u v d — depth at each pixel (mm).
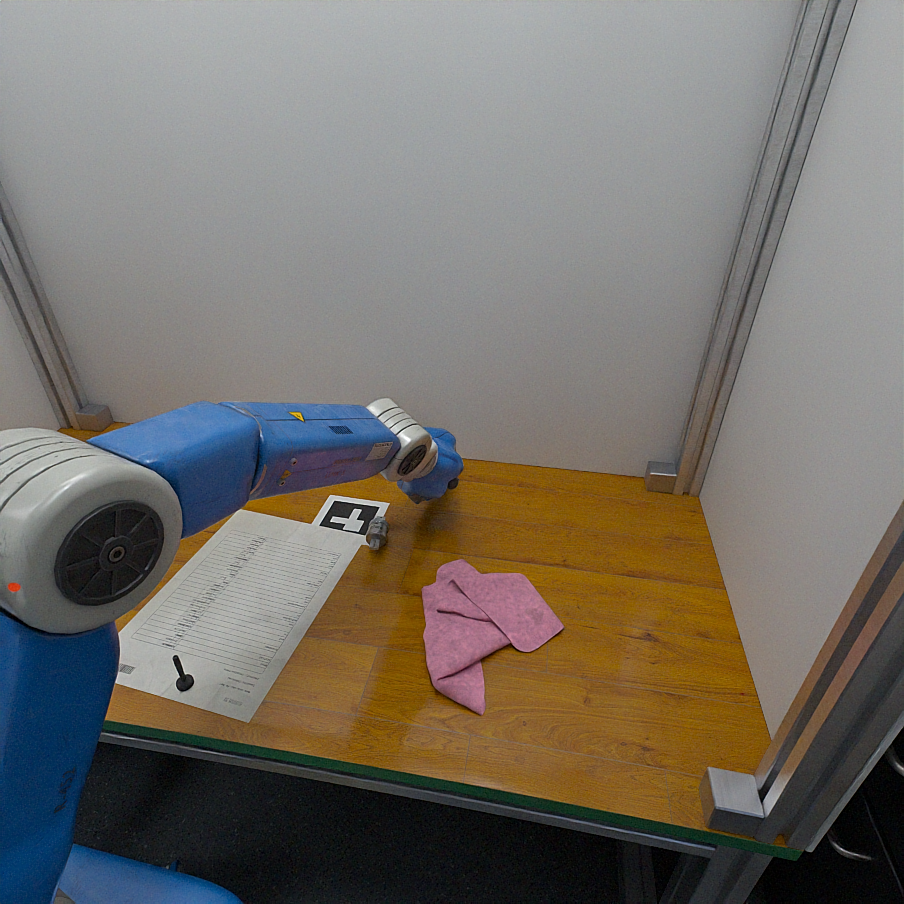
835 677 412
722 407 834
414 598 742
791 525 592
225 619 711
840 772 446
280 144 784
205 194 838
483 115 724
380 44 704
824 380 556
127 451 357
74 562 304
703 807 533
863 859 725
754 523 688
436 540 833
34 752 325
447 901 1092
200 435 384
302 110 757
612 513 887
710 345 814
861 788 761
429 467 721
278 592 748
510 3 662
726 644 688
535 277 819
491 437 975
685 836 533
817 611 525
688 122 692
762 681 624
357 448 530
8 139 847
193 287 921
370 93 733
